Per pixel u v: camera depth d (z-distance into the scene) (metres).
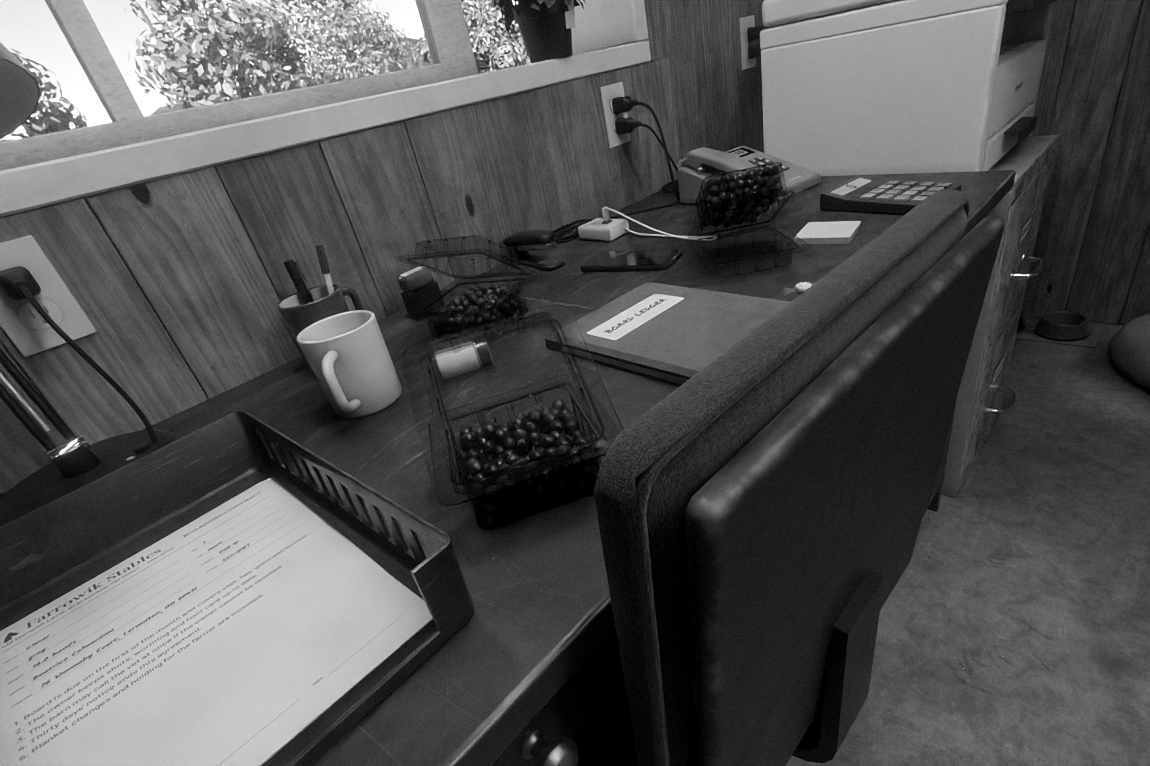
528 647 0.339
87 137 0.792
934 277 0.371
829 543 0.365
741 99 1.519
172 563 0.456
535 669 0.326
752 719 0.366
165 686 0.352
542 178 1.101
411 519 0.362
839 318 0.332
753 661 0.326
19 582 0.457
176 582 0.435
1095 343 1.798
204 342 0.758
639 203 1.272
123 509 0.498
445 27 1.122
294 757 0.303
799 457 0.271
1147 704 0.926
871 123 1.084
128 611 0.417
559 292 0.866
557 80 1.068
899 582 1.202
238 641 0.372
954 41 0.947
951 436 1.298
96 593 0.442
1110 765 0.866
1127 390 1.587
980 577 1.177
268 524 0.477
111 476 0.487
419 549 0.382
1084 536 1.214
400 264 0.931
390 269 0.921
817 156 1.177
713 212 0.779
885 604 1.165
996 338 1.258
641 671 0.307
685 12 1.286
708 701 0.305
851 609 0.468
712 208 0.775
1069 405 1.578
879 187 0.943
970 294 0.431
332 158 0.820
